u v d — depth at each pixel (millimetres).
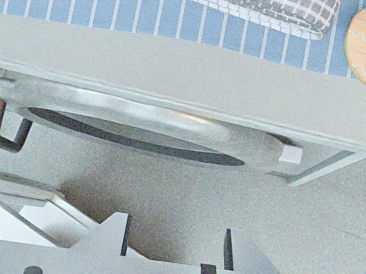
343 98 678
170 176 1602
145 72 686
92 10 694
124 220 291
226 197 1593
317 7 613
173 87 683
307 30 641
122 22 692
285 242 1576
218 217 1587
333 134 673
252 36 687
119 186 1602
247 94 680
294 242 1575
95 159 1611
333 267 1566
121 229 284
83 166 1610
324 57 682
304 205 1586
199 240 1581
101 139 1229
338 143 676
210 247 1578
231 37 687
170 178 1602
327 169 1148
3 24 696
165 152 1231
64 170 1609
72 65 688
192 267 232
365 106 676
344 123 674
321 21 618
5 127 1626
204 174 1601
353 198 1586
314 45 684
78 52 690
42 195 1373
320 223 1580
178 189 1598
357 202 1585
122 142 1235
